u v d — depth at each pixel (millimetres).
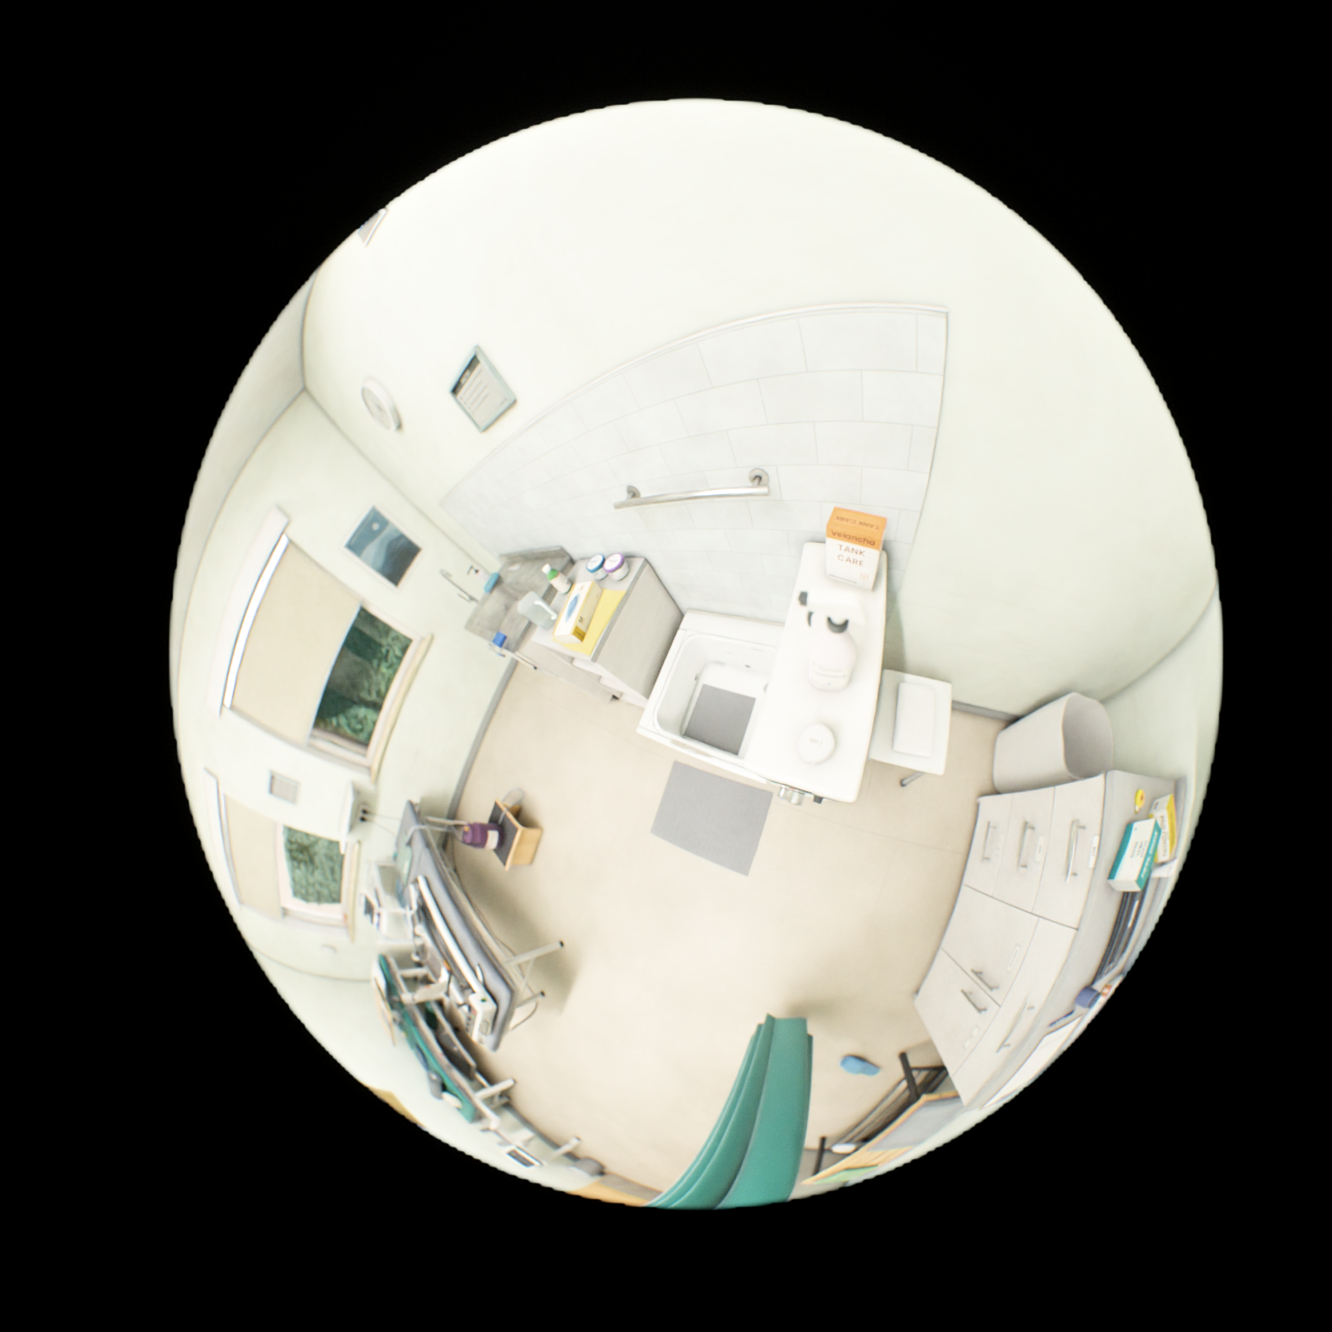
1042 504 287
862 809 1122
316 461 615
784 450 528
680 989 949
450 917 911
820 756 443
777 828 1233
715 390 456
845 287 204
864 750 458
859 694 504
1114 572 213
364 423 666
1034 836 432
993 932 394
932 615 739
